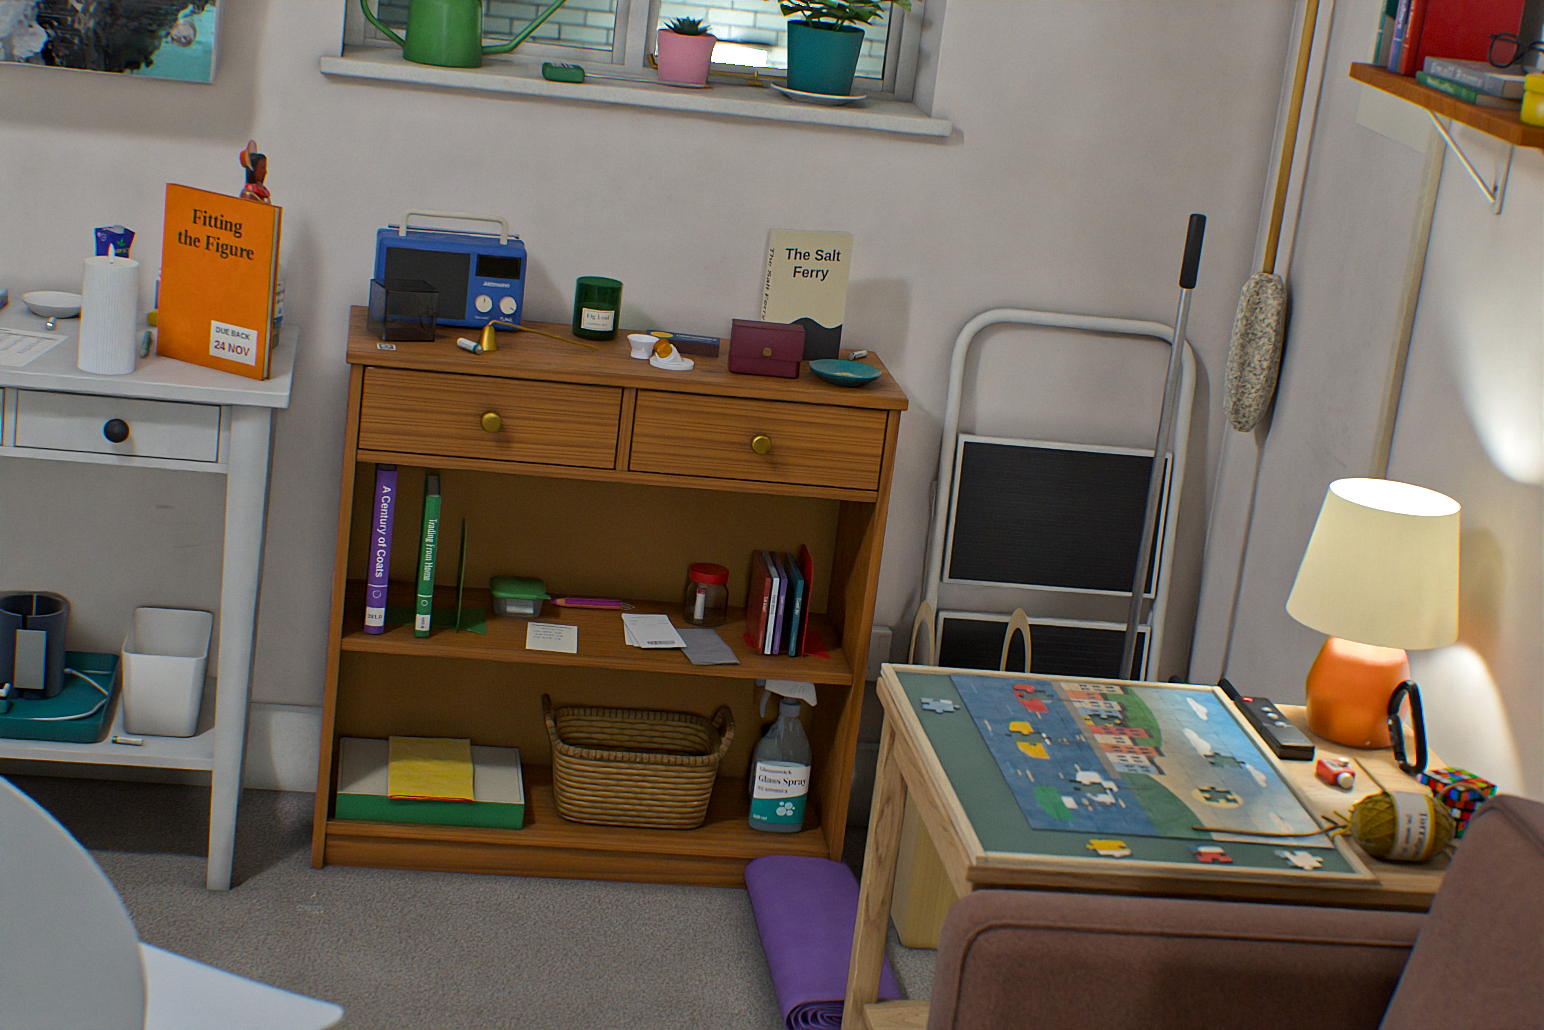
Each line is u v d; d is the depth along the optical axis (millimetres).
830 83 4264
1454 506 3393
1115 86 4312
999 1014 2821
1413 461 3698
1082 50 4289
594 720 4389
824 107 4250
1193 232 4055
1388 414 3768
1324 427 4044
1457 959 2686
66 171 4137
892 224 4326
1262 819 3112
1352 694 3386
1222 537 4469
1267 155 4375
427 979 3847
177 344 3923
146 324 4115
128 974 2319
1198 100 4336
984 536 4424
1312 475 4078
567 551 4379
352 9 4289
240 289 3856
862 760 4554
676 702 4474
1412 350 3732
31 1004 2330
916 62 4428
